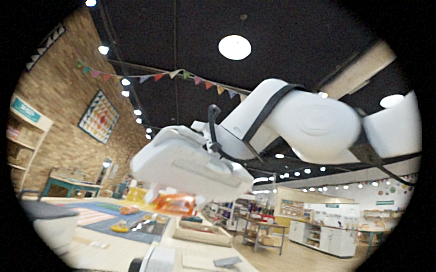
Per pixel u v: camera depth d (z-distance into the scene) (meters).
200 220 1.121
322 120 0.162
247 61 3.455
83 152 4.249
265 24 2.600
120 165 6.980
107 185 6.227
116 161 6.482
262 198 19.189
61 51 2.574
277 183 17.061
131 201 1.878
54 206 0.354
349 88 2.492
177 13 2.666
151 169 0.206
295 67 3.341
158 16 2.765
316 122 0.165
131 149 7.715
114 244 0.508
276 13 2.378
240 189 0.311
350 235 4.042
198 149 0.229
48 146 3.015
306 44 2.786
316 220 5.765
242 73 3.816
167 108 6.126
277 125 0.201
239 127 0.226
